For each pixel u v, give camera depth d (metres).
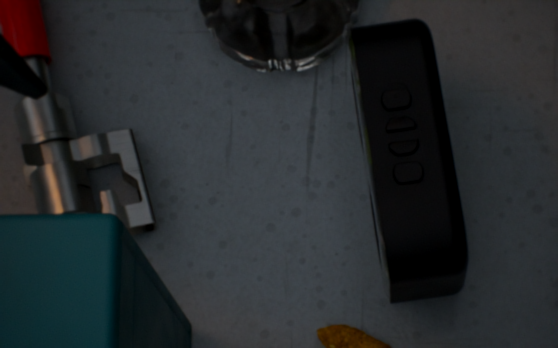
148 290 0.612
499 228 0.755
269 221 0.765
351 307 0.750
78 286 0.541
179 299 0.757
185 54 0.792
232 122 0.780
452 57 0.781
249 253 0.761
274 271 0.757
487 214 0.758
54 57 0.796
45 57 0.789
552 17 0.783
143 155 0.778
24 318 0.540
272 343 0.748
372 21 0.789
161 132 0.781
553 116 0.769
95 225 0.547
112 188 0.775
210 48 0.792
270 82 0.784
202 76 0.788
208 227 0.766
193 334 0.752
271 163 0.773
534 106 0.771
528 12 0.785
